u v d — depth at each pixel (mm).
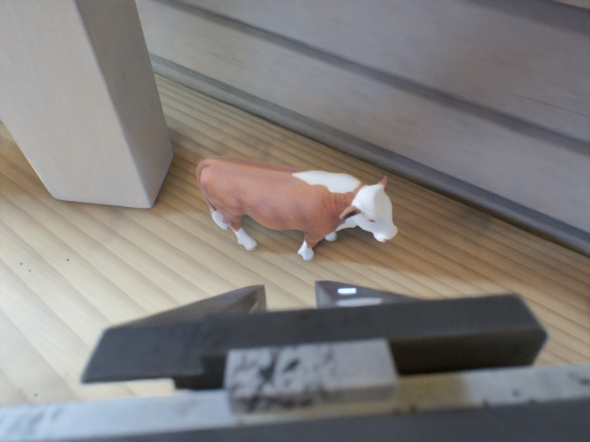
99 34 189
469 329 52
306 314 56
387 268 268
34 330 221
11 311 228
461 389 50
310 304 246
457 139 288
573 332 247
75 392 202
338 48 283
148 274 251
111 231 270
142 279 248
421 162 315
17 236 262
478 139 280
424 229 294
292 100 342
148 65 252
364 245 280
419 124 296
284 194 218
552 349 239
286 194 218
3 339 216
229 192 223
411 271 268
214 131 350
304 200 217
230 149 336
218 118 363
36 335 220
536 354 56
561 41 216
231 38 335
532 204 289
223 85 385
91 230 269
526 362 57
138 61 236
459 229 297
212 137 345
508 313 54
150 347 58
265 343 52
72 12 171
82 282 243
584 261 286
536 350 55
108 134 228
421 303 57
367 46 272
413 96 285
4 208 276
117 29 206
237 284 251
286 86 337
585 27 207
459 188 322
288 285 253
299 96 336
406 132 306
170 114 362
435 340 52
